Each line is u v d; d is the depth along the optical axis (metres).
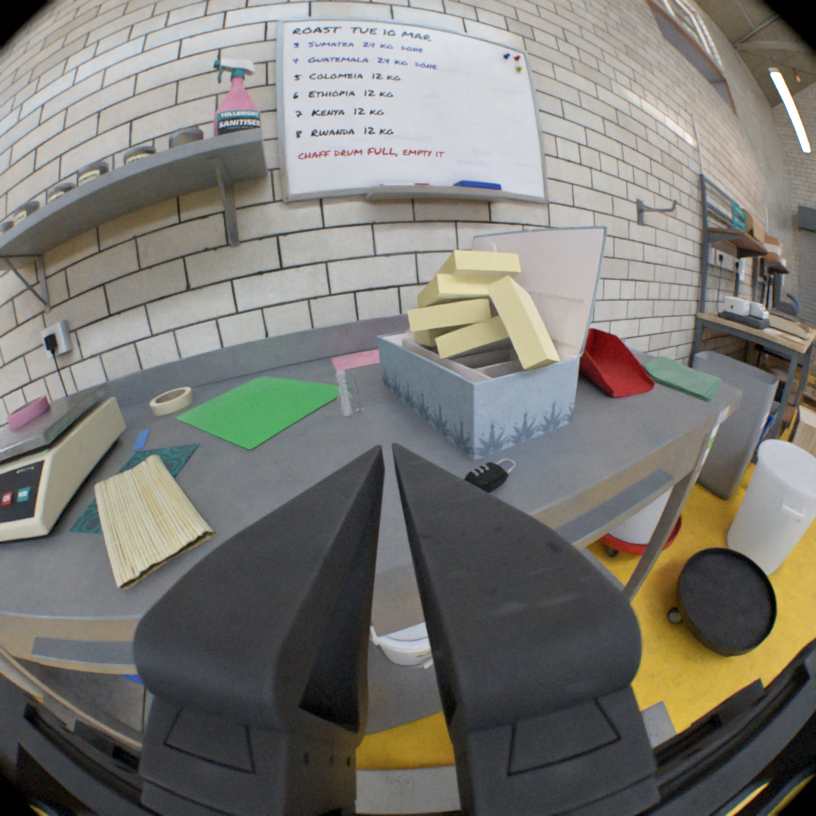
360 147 0.659
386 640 0.623
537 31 0.583
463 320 0.405
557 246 0.400
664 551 1.086
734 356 1.932
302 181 0.653
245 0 0.322
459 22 0.533
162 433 0.503
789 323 1.015
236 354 0.750
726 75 0.793
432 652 0.056
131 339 0.652
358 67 0.548
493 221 0.865
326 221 0.726
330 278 0.788
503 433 0.369
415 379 0.462
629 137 0.869
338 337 0.827
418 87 0.618
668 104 0.837
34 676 0.185
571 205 0.922
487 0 0.490
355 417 0.494
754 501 0.830
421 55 0.569
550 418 0.396
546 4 0.511
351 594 0.064
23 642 0.167
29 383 0.538
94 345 0.610
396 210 0.770
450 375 0.365
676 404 0.433
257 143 0.428
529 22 0.559
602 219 0.983
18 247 0.309
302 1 0.384
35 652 0.156
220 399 0.629
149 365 0.696
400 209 0.772
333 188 0.686
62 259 0.482
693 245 1.233
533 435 0.393
